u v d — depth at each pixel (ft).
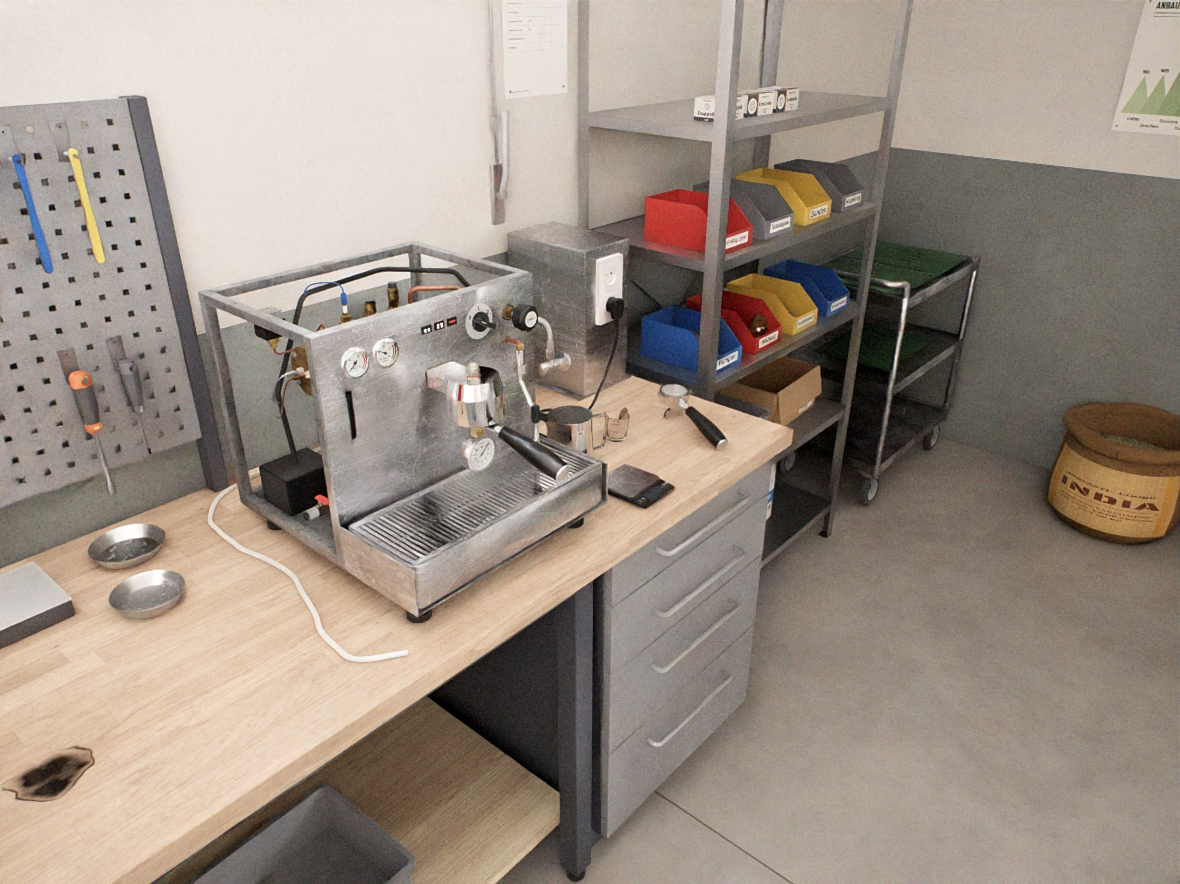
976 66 11.021
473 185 6.691
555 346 6.994
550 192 7.342
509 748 6.941
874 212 8.825
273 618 4.530
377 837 5.730
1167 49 9.717
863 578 9.862
